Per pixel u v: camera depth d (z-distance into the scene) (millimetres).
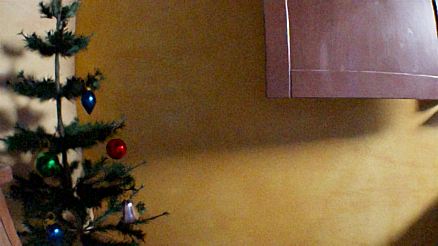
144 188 864
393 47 467
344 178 651
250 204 749
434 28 435
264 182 726
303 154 680
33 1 633
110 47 826
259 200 738
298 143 680
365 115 611
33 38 411
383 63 477
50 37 422
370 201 633
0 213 252
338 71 491
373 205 631
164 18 747
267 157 713
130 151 858
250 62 689
